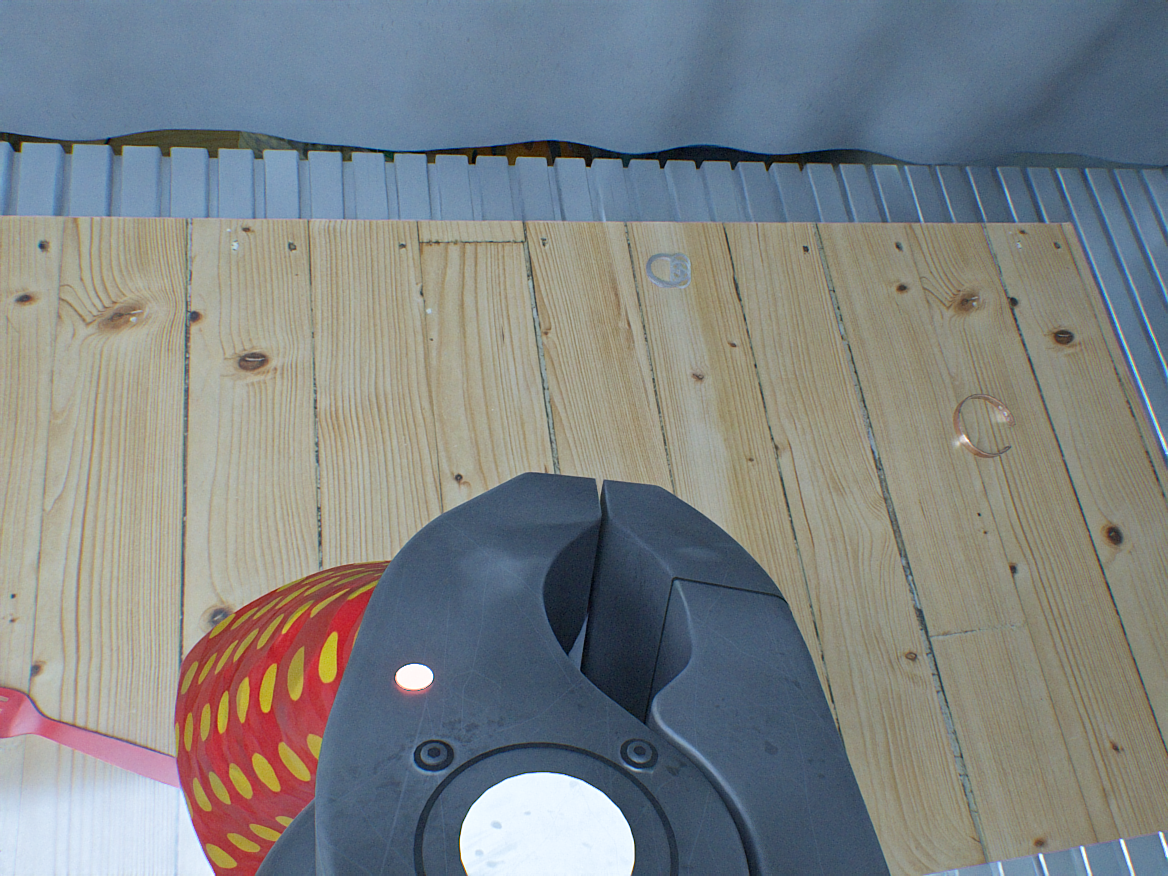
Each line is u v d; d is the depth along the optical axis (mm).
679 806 99
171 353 658
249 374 665
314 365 678
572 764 102
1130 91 859
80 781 548
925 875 633
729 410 738
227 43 659
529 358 718
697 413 731
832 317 795
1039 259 872
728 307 776
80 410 630
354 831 91
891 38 740
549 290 745
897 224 852
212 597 602
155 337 660
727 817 98
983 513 752
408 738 103
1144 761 699
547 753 103
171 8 624
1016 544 747
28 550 589
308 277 704
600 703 112
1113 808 679
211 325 673
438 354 702
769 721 112
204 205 710
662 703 113
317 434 658
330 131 742
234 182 723
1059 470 784
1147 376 847
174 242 691
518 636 121
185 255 689
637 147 812
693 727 110
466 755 102
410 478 661
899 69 783
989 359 814
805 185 864
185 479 627
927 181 883
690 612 131
